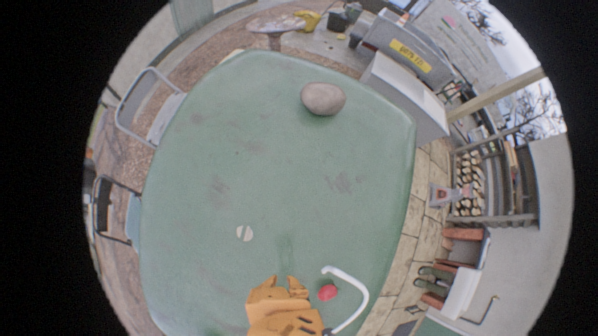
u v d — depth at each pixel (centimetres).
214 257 23.3
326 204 32.0
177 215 21.2
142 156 56.1
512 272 42.0
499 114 180.6
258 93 30.1
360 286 6.4
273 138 30.3
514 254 49.7
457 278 94.4
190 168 23.6
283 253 28.1
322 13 153.1
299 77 33.6
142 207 15.8
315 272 29.5
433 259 137.3
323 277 29.8
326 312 28.5
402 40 75.3
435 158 155.6
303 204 30.6
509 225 68.9
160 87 59.0
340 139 34.9
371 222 34.4
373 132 38.1
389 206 35.7
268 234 27.8
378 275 32.6
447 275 98.9
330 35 139.4
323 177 32.5
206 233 23.5
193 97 23.3
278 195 29.3
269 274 26.6
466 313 73.2
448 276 97.0
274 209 28.8
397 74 84.3
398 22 91.6
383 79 77.1
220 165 26.2
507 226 70.4
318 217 31.2
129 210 24.1
